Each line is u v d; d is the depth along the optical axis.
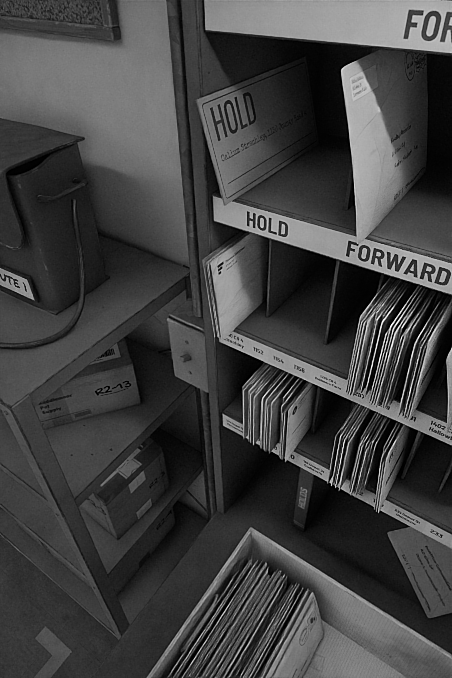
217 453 0.776
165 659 0.625
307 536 0.864
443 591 0.785
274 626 0.663
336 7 0.329
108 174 0.930
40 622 1.484
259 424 0.652
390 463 0.546
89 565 0.987
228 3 0.370
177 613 0.774
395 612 0.767
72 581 1.438
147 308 0.836
